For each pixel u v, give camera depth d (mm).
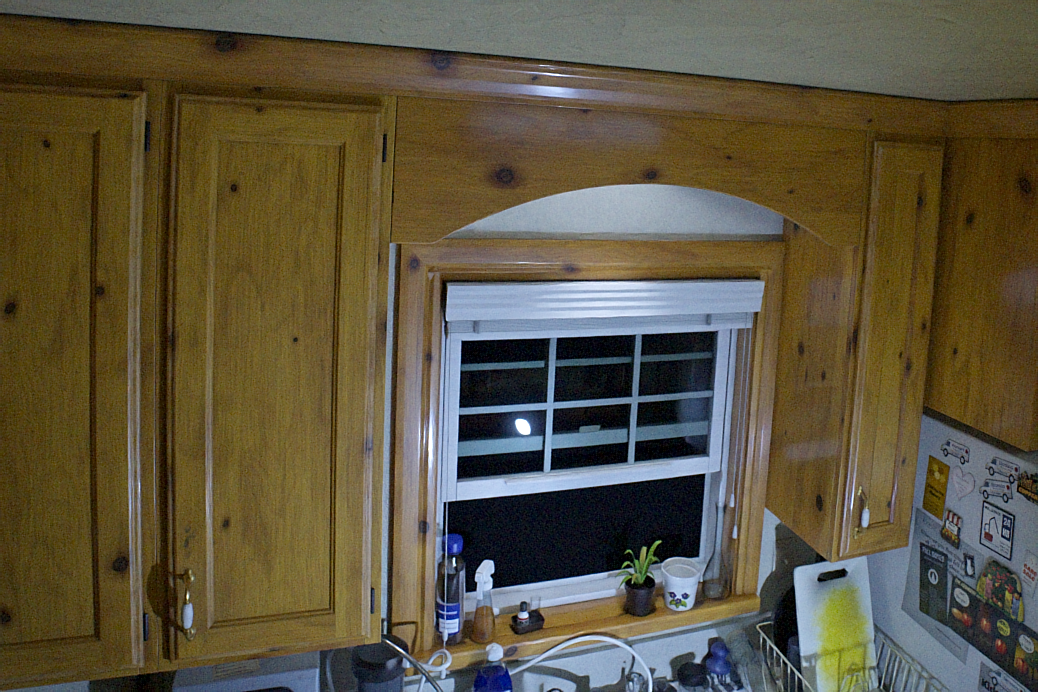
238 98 1176
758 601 1924
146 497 1160
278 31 1104
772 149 1556
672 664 1869
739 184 1532
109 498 1123
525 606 1738
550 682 1747
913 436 1716
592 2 757
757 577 1948
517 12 841
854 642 1817
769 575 1986
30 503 1088
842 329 1691
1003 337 1544
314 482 1246
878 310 1655
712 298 1834
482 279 1651
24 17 1025
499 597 1831
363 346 1259
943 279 1714
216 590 1194
